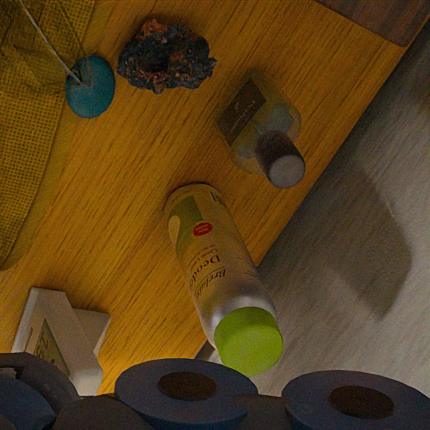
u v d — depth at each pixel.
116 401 0.131
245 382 0.139
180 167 0.645
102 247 0.664
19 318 0.679
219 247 0.582
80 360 0.605
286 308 0.688
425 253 0.579
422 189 0.603
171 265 0.686
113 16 0.579
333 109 0.650
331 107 0.649
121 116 0.615
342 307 0.631
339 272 0.648
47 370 0.171
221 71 0.616
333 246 0.665
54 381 0.170
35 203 0.632
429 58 0.648
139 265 0.679
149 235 0.668
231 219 0.625
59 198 0.636
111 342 0.709
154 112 0.619
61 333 0.625
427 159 0.610
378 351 0.583
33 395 0.164
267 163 0.550
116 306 0.693
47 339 0.636
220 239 0.590
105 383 0.729
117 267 0.676
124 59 0.576
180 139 0.634
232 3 0.593
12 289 0.665
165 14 0.587
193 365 0.143
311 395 0.135
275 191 0.674
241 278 0.554
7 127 0.600
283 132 0.571
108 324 0.694
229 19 0.598
